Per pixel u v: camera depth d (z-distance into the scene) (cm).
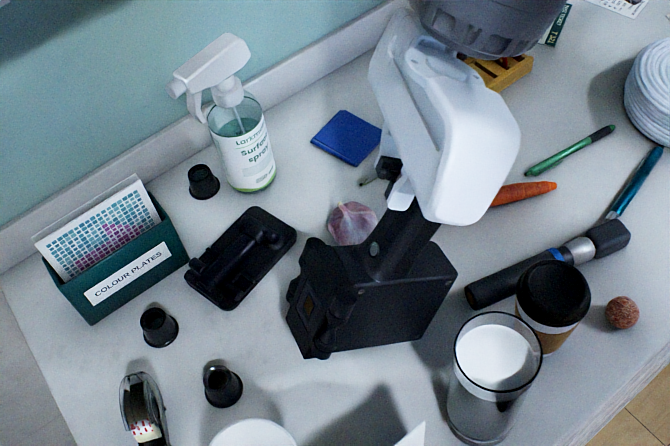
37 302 74.3
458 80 45.4
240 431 53.3
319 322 55.4
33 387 97.1
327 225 76.2
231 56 65.8
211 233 77.4
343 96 88.3
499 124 40.4
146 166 81.0
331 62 89.8
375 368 65.4
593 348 63.9
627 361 62.7
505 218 74.1
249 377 66.3
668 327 64.2
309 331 57.1
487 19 38.9
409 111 47.1
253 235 73.4
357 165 80.8
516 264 67.6
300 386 65.1
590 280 68.3
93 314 70.5
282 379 65.8
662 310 65.4
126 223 67.5
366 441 61.2
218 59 64.6
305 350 57.8
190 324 70.6
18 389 95.2
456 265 71.2
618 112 81.5
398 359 65.7
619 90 83.7
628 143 78.5
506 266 70.5
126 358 69.0
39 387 98.0
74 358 69.6
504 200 73.8
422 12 41.6
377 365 65.6
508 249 71.7
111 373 68.1
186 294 72.8
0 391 93.0
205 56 64.4
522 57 86.5
